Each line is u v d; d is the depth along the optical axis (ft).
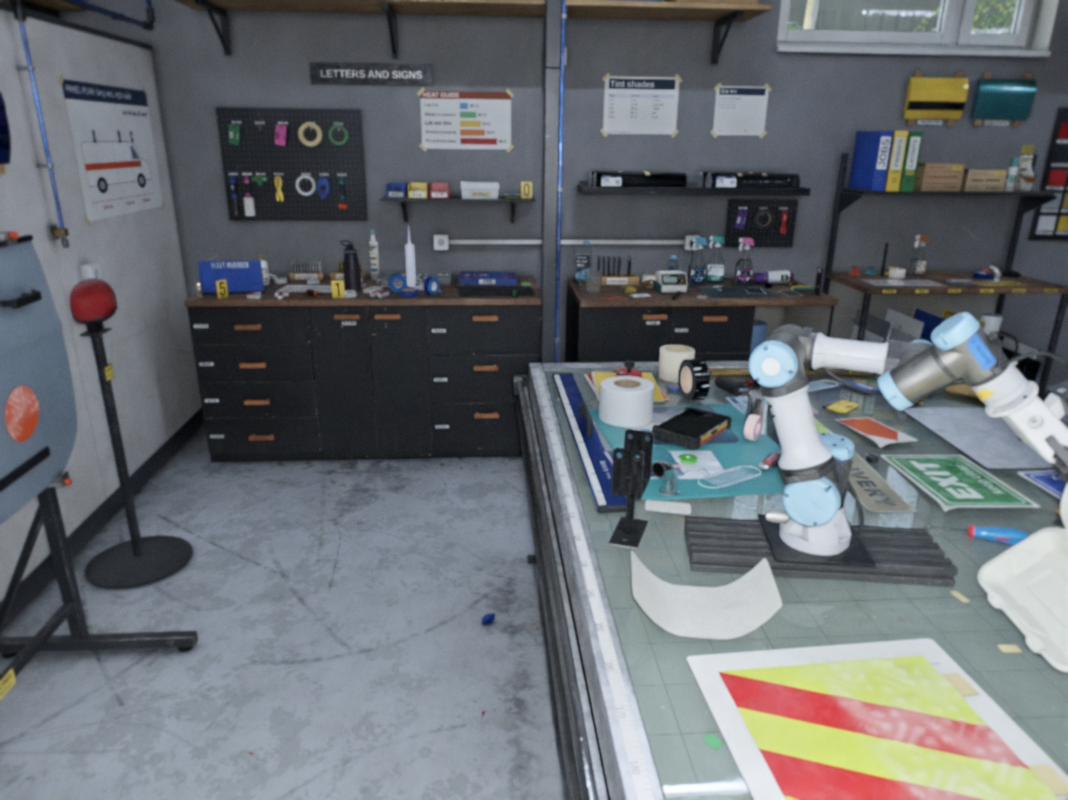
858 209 14.847
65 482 7.684
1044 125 14.550
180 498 12.005
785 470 4.219
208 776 6.801
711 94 13.923
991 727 3.441
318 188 13.787
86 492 10.685
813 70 13.908
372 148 13.821
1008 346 15.362
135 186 12.336
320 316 12.541
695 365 7.541
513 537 10.940
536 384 8.225
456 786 6.725
